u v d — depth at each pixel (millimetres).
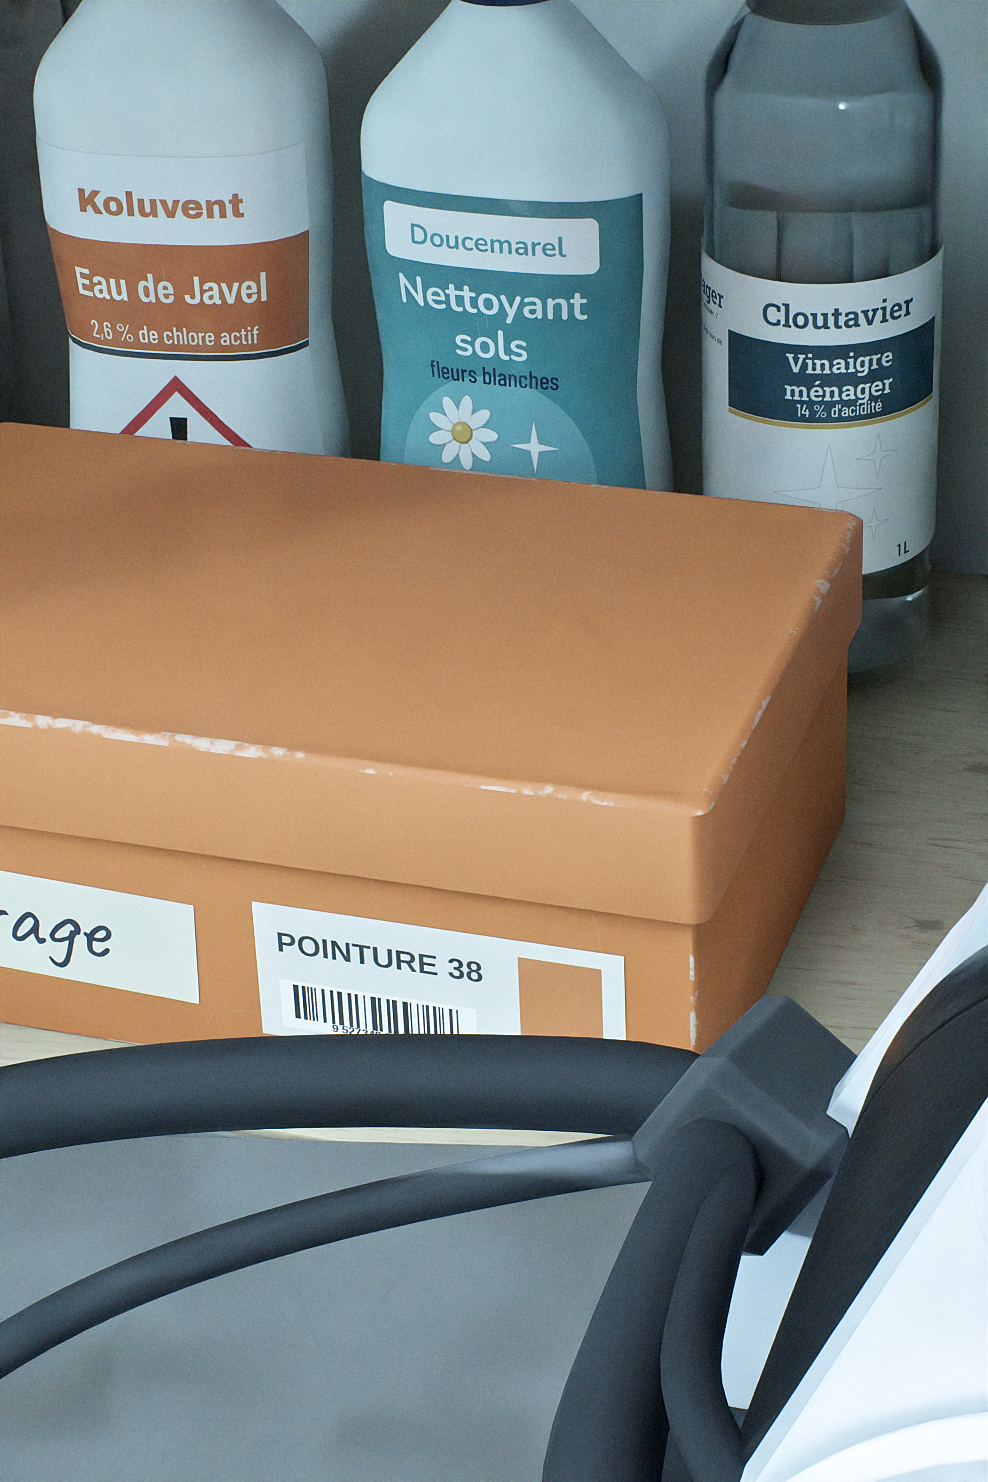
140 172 1129
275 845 926
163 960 964
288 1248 260
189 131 1119
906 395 1108
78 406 1191
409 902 926
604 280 1112
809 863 1034
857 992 994
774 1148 242
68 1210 458
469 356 1138
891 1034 240
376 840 914
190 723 929
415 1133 940
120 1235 452
